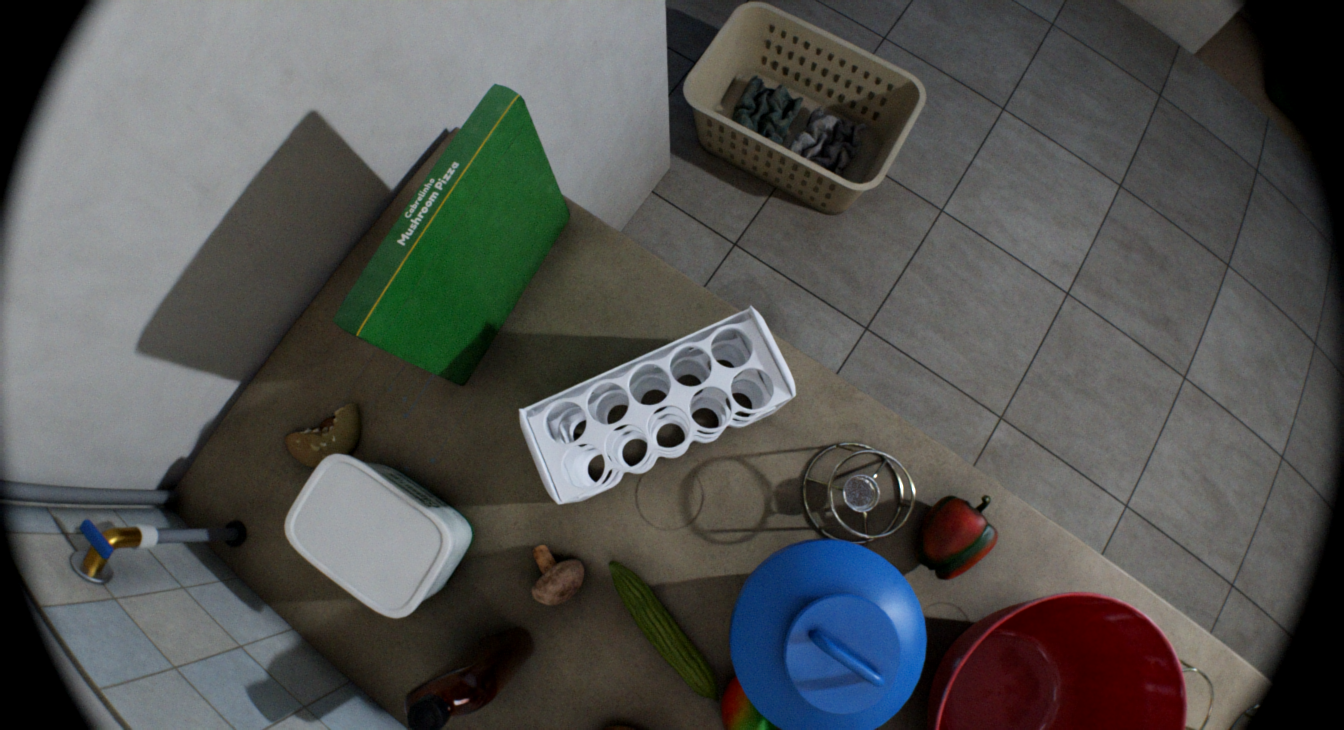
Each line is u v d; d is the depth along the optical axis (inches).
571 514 28.09
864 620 19.53
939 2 74.87
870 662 19.24
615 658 26.73
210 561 27.06
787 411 28.86
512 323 30.06
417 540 24.02
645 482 28.32
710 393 25.39
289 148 24.55
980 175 69.53
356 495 24.43
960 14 74.44
